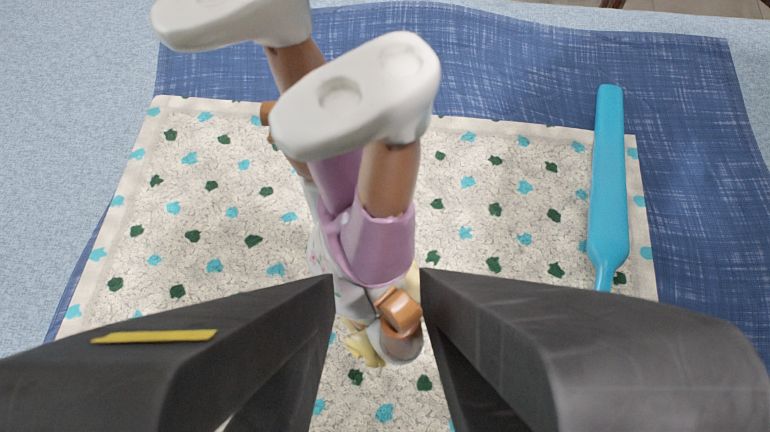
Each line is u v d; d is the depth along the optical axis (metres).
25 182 0.279
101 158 0.286
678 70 0.316
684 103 0.304
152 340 0.062
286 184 0.273
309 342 0.107
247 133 0.288
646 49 0.324
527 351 0.054
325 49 0.323
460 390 0.095
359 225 0.092
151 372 0.051
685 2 1.630
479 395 0.094
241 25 0.066
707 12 1.610
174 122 0.292
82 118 0.299
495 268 0.252
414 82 0.059
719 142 0.292
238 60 0.319
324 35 0.329
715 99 0.306
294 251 0.256
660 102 0.305
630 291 0.247
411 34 0.062
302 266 0.252
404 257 0.103
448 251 0.256
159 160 0.280
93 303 0.243
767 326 0.243
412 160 0.074
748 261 0.258
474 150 0.284
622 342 0.052
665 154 0.288
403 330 0.092
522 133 0.289
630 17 0.338
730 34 0.331
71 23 0.334
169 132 0.289
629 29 0.333
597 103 0.297
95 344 0.060
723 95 0.307
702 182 0.280
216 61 0.319
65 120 0.298
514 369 0.059
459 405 0.092
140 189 0.272
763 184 0.279
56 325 0.243
